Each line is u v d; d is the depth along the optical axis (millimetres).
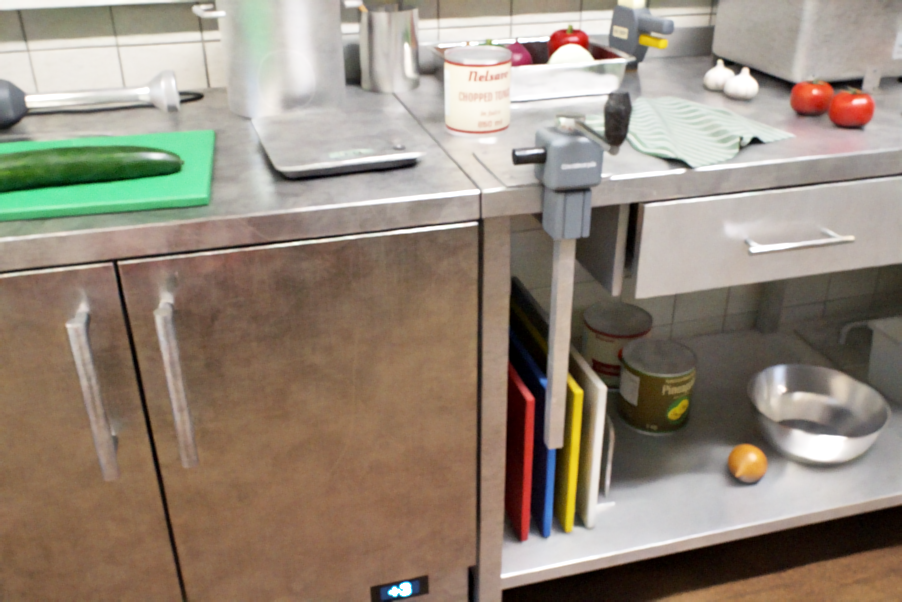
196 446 1088
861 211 1267
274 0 1312
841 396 1812
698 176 1166
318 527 1264
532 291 2013
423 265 1117
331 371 1151
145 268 1021
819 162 1208
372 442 1221
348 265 1088
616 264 1243
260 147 1267
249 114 1405
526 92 1482
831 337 2146
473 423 1253
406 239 1094
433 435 1244
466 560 1373
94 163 1061
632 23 1635
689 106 1392
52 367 1045
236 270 1052
